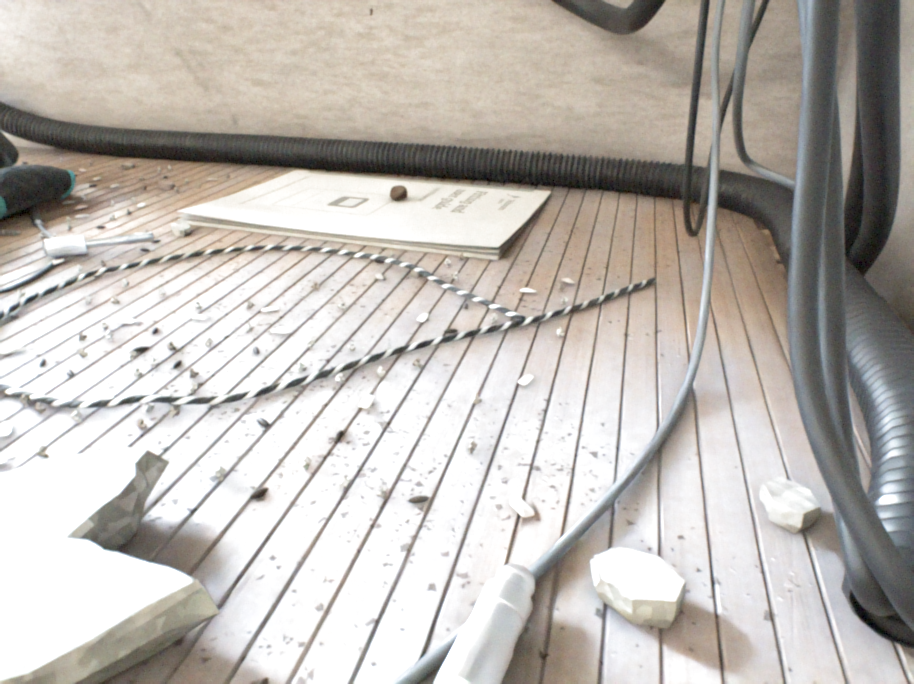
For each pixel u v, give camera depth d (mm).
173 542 178
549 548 177
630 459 212
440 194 489
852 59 445
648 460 207
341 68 551
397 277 351
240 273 354
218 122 599
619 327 298
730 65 481
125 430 225
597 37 494
